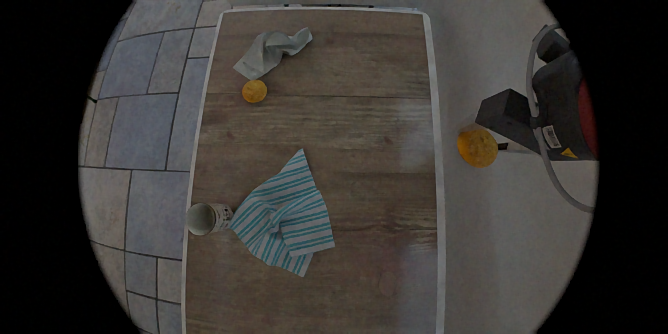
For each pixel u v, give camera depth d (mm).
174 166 1413
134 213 1355
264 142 666
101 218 1343
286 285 596
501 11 644
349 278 600
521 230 572
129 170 1407
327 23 740
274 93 693
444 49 1085
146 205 1365
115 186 1385
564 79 166
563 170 446
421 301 588
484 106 274
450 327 922
